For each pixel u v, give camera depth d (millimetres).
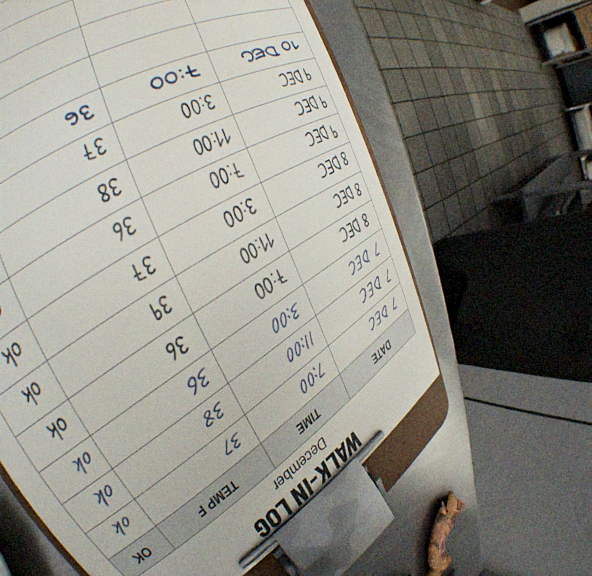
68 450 108
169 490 128
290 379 159
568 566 247
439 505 234
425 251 218
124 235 122
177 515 130
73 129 109
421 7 1645
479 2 2093
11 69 93
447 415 234
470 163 1800
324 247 170
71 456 108
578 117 2920
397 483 207
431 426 218
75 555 104
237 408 146
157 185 128
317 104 168
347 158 178
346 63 186
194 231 136
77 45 107
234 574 142
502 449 463
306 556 151
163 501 127
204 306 139
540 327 890
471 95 1862
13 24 90
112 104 117
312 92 167
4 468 94
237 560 143
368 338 184
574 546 263
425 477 223
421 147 1560
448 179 1671
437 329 225
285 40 158
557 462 383
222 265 143
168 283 131
